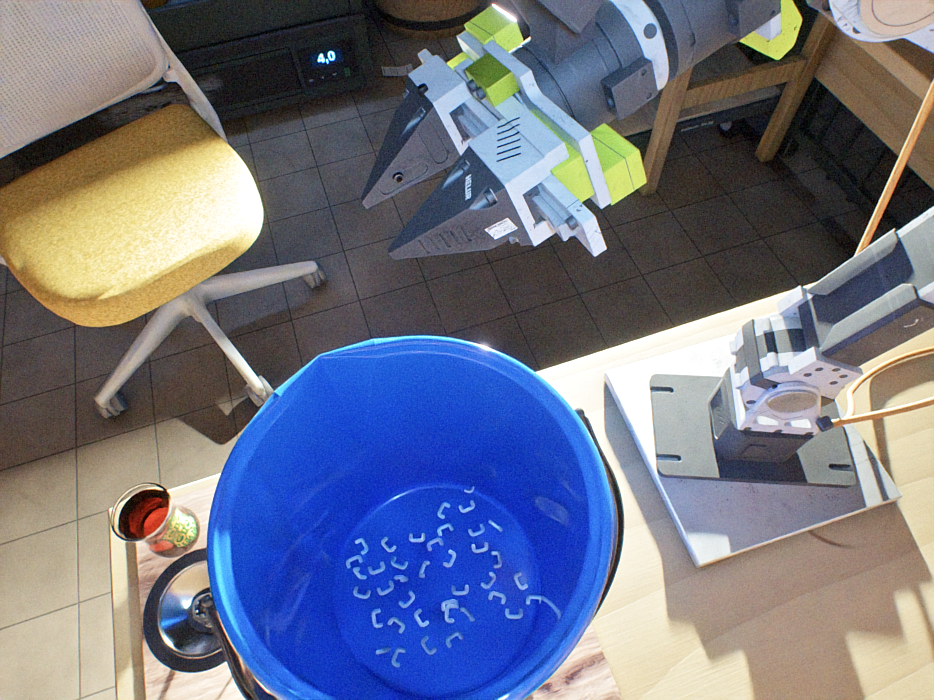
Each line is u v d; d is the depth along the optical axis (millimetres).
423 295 1778
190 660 553
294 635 453
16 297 1829
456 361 480
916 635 603
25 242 1167
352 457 574
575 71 287
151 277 1114
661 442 690
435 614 619
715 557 634
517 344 1680
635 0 283
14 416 1621
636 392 735
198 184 1223
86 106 1297
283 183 2037
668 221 1890
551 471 499
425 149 337
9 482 1526
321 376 487
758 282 1759
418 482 682
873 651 597
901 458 696
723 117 1839
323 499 572
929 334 779
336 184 2025
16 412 1627
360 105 2231
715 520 653
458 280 1801
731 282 1762
